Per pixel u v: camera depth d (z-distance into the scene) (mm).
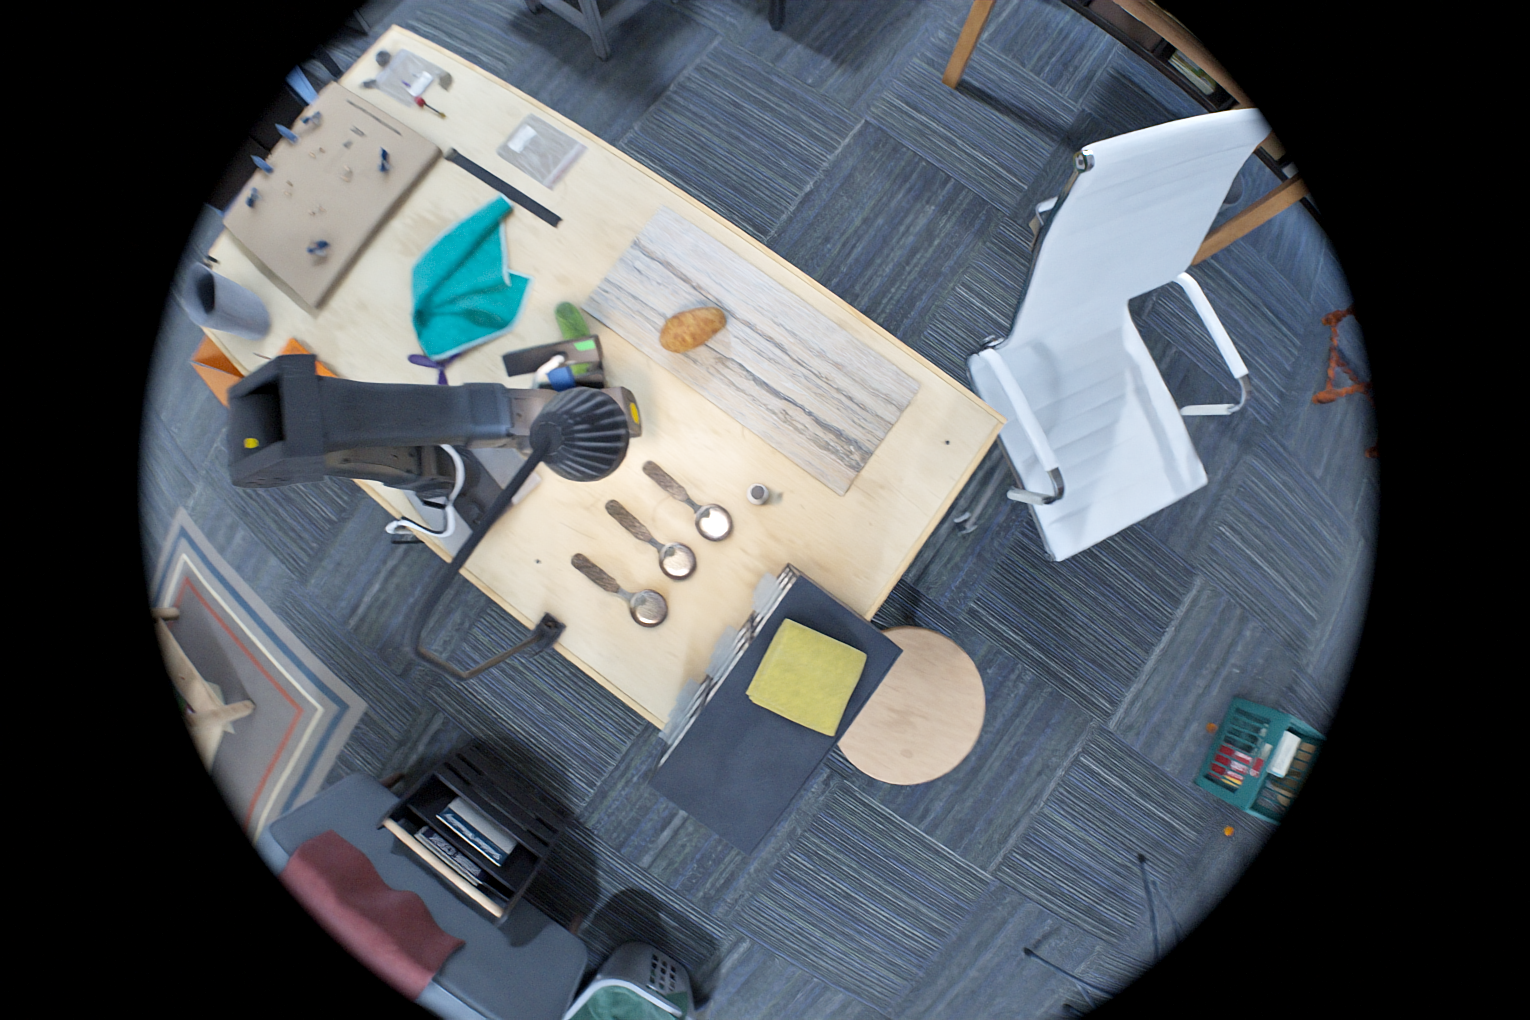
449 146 865
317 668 1624
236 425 403
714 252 848
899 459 827
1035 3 1845
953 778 1616
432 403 479
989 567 1669
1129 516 1190
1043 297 923
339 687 1621
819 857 1594
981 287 1741
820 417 828
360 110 854
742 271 846
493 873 1298
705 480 822
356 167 844
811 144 1778
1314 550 1679
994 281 1743
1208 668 1645
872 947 1569
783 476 823
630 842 1594
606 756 1615
